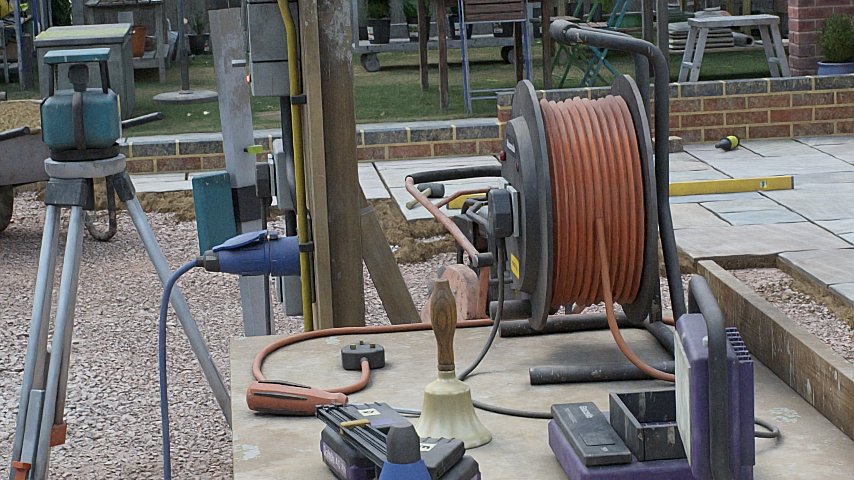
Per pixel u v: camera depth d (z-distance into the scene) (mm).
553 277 2225
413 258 7644
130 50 13277
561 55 15504
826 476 1830
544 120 2230
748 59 15060
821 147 9894
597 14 15581
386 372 2291
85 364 6197
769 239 7495
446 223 5800
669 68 13604
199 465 5070
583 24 12902
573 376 2201
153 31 18189
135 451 5211
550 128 2229
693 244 7460
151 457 5143
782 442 1944
